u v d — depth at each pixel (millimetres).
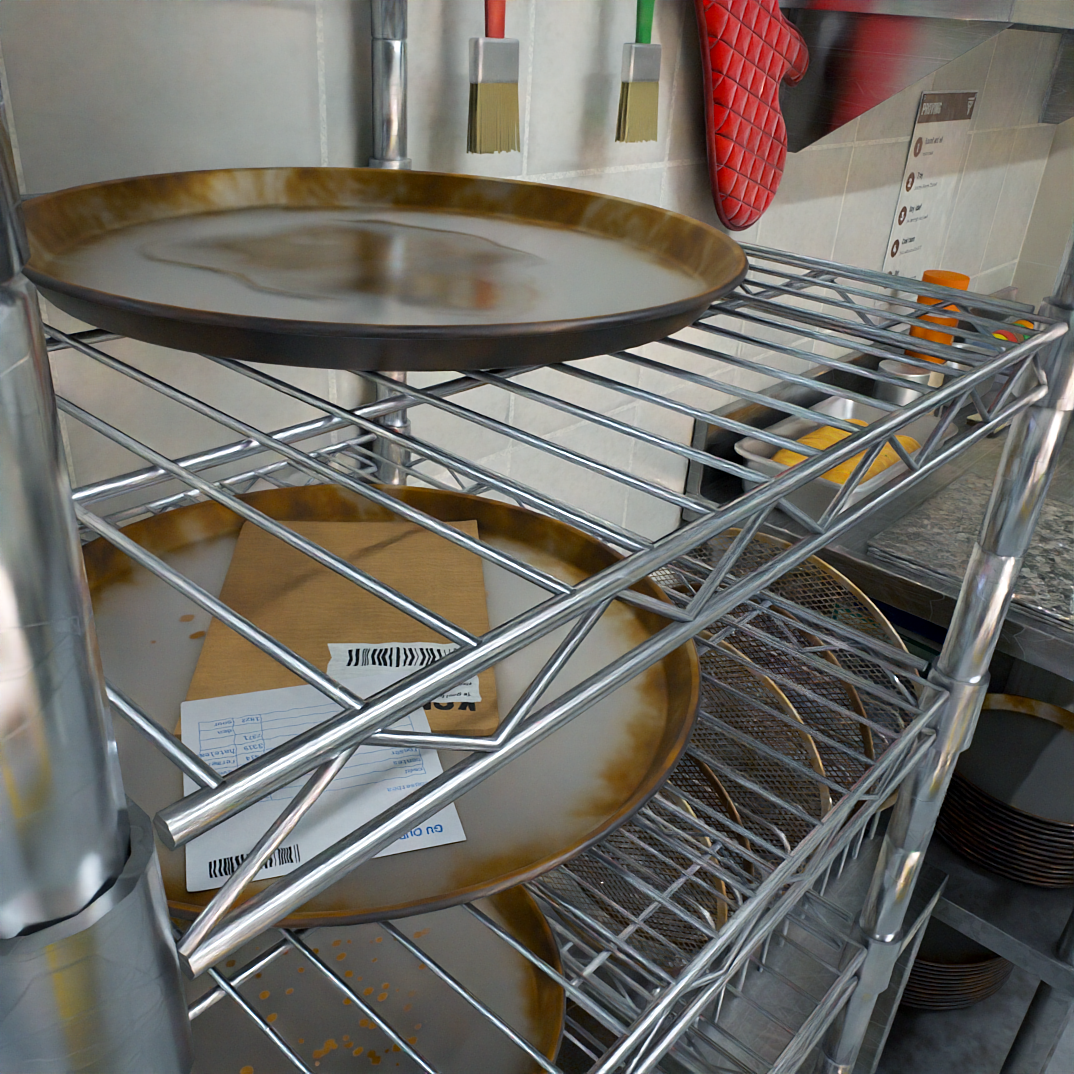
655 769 442
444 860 402
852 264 1395
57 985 123
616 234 525
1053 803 1233
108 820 125
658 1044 370
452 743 193
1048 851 1202
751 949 412
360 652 515
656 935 624
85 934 122
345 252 454
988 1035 1428
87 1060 130
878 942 625
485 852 407
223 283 398
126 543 214
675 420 1181
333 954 595
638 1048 356
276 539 616
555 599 206
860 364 1488
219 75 614
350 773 441
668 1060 907
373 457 811
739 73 941
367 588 207
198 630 533
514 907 623
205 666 497
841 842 468
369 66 692
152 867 133
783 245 1226
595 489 1103
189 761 156
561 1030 540
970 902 1213
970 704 534
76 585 112
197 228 483
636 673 238
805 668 1143
